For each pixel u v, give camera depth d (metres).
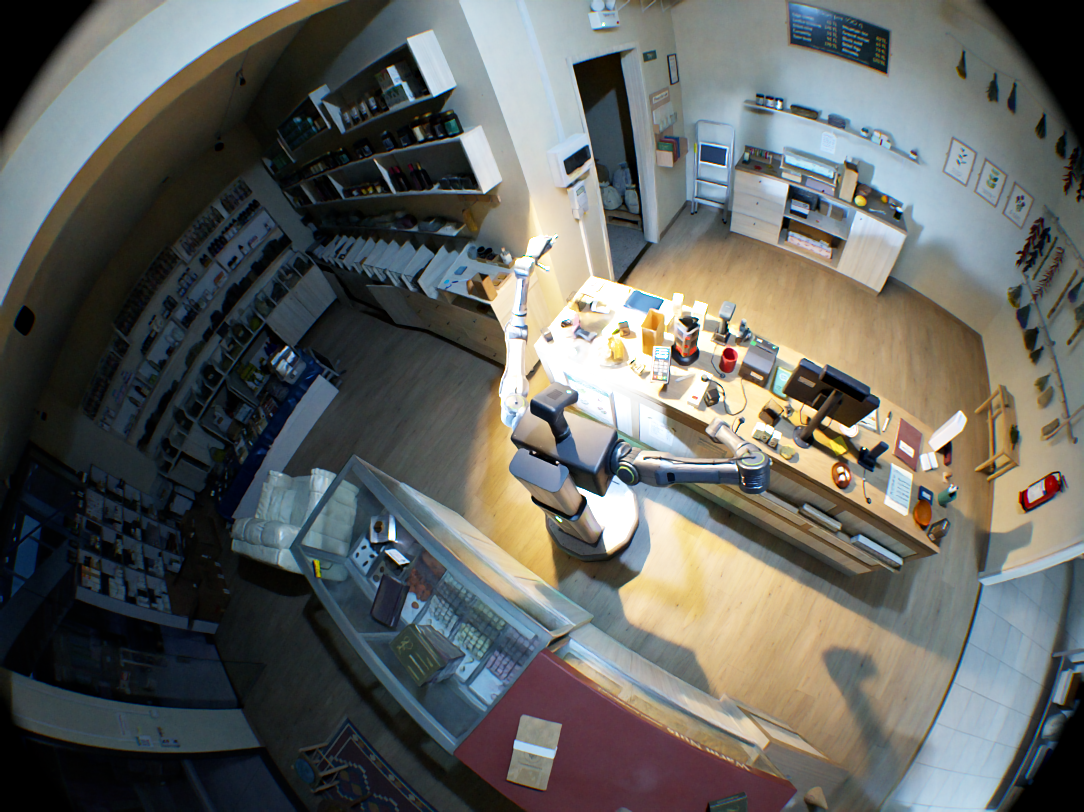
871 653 1.254
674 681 1.471
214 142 2.144
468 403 3.032
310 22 0.926
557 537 2.048
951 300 1.822
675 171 3.045
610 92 2.845
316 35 1.039
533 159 1.621
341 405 3.527
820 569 1.675
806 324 2.492
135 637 2.264
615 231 3.677
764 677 1.486
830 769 0.578
